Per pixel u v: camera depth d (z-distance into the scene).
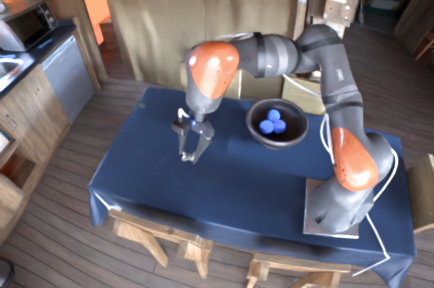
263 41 0.682
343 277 1.531
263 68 0.710
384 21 3.969
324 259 1.096
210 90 0.674
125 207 1.233
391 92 2.657
